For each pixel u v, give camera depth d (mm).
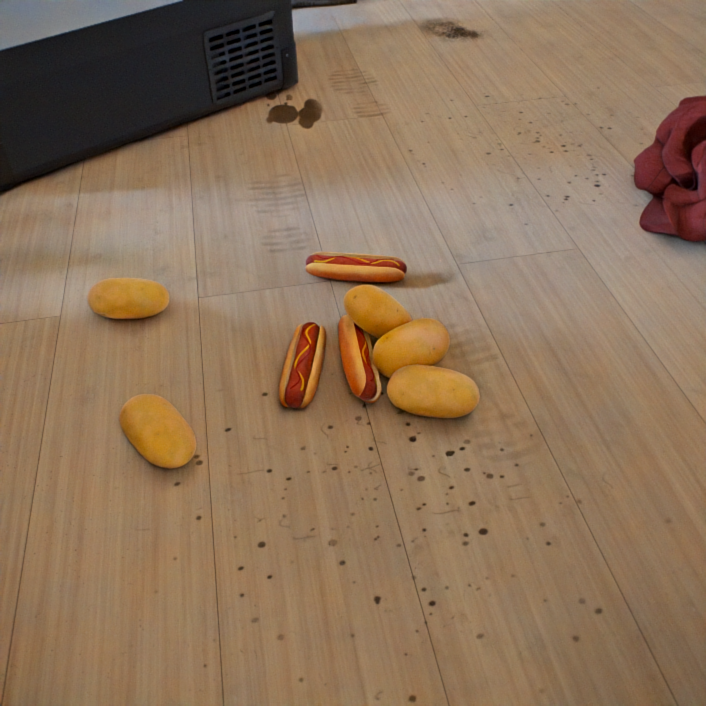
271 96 1644
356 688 692
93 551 806
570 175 1365
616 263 1165
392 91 1650
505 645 719
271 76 1602
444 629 732
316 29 1939
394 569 782
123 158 1453
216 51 1488
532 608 746
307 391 934
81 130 1389
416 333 967
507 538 806
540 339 1039
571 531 810
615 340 1034
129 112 1434
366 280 1129
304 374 957
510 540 804
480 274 1152
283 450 904
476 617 740
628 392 961
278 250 1212
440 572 778
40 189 1374
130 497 858
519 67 1729
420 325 977
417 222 1263
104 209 1317
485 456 889
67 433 932
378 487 860
